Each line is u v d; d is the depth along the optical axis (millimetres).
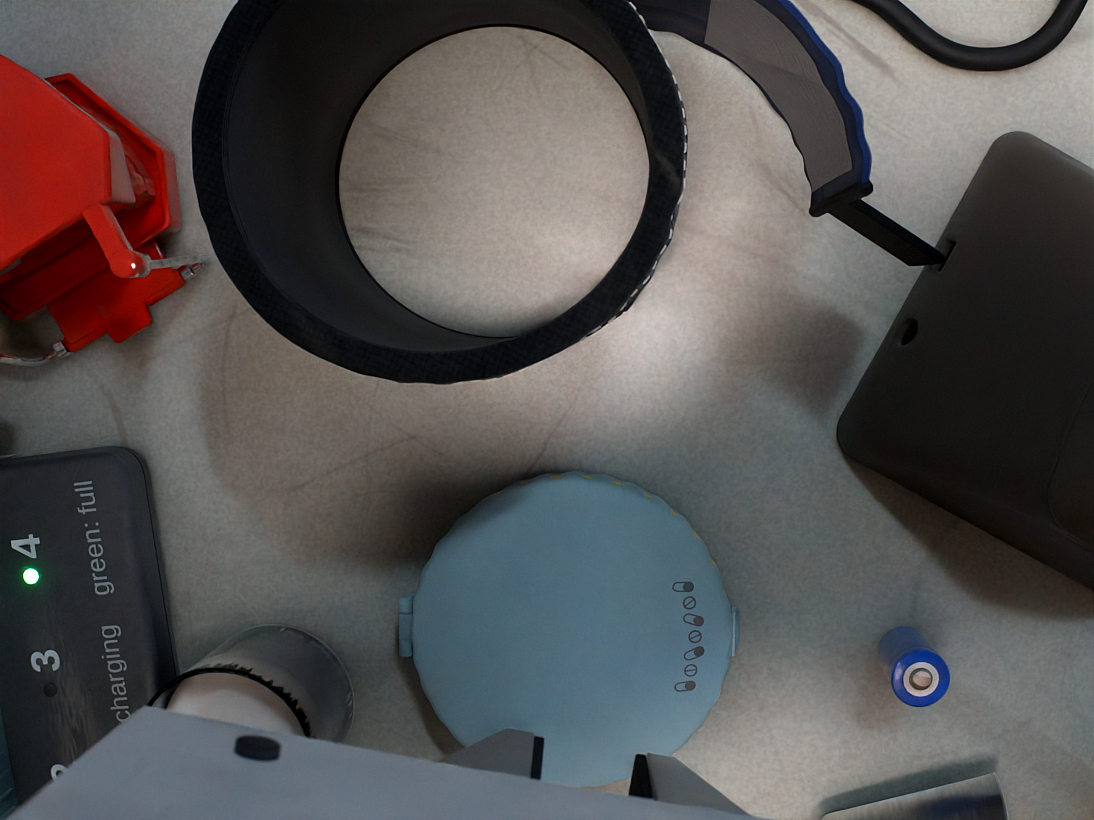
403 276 485
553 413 484
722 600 455
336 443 490
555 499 456
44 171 423
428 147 482
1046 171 439
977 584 476
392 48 457
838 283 474
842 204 389
